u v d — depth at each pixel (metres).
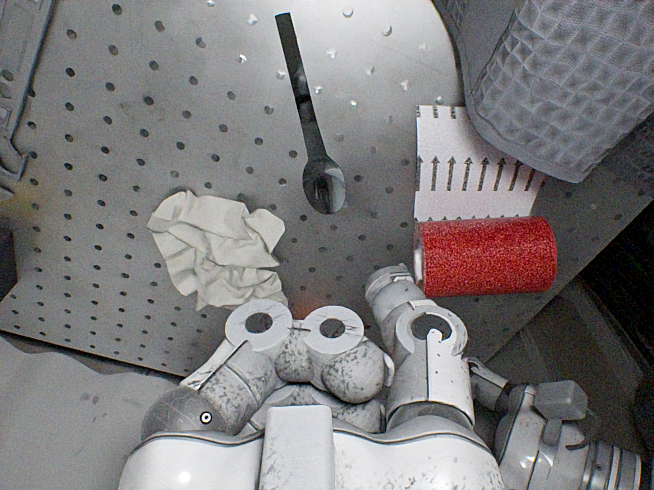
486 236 0.293
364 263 0.366
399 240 0.349
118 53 0.261
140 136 0.296
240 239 0.336
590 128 0.159
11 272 0.370
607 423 0.968
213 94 0.277
